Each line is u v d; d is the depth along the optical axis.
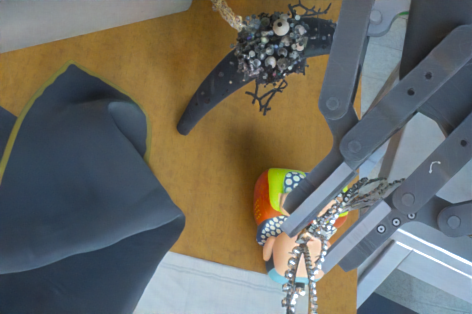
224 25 0.747
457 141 0.328
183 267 0.609
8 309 0.556
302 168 0.685
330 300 0.626
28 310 0.554
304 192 0.350
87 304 0.565
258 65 0.607
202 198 0.645
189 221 0.631
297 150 0.693
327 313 0.620
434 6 0.337
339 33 0.343
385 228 0.343
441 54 0.329
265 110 0.623
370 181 0.381
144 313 0.583
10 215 0.589
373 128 0.340
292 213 0.346
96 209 0.600
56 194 0.608
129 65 0.696
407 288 1.562
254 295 0.611
